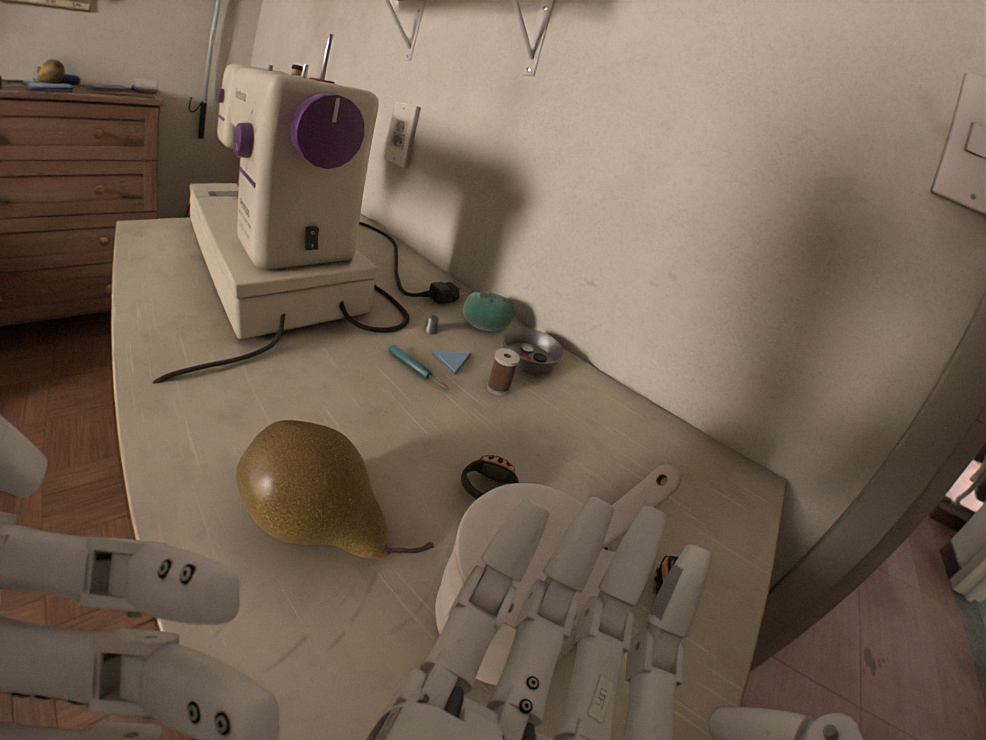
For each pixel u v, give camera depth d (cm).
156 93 109.6
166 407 24.5
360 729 11.2
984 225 23.5
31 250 77.7
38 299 82.2
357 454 22.2
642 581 10.0
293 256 37.9
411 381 38.9
